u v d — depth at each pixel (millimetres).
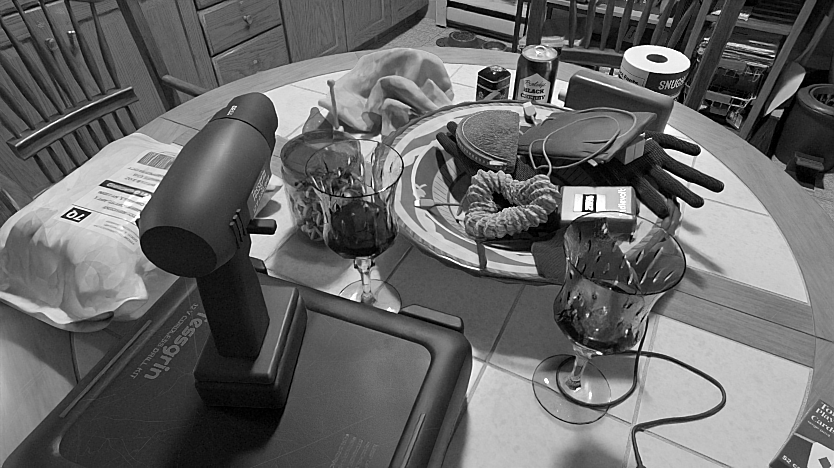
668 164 678
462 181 767
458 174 767
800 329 600
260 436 417
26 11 1409
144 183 635
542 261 574
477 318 607
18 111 985
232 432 419
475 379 550
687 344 584
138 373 457
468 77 1036
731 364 566
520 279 545
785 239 708
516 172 715
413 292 635
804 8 1822
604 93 829
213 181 324
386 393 444
